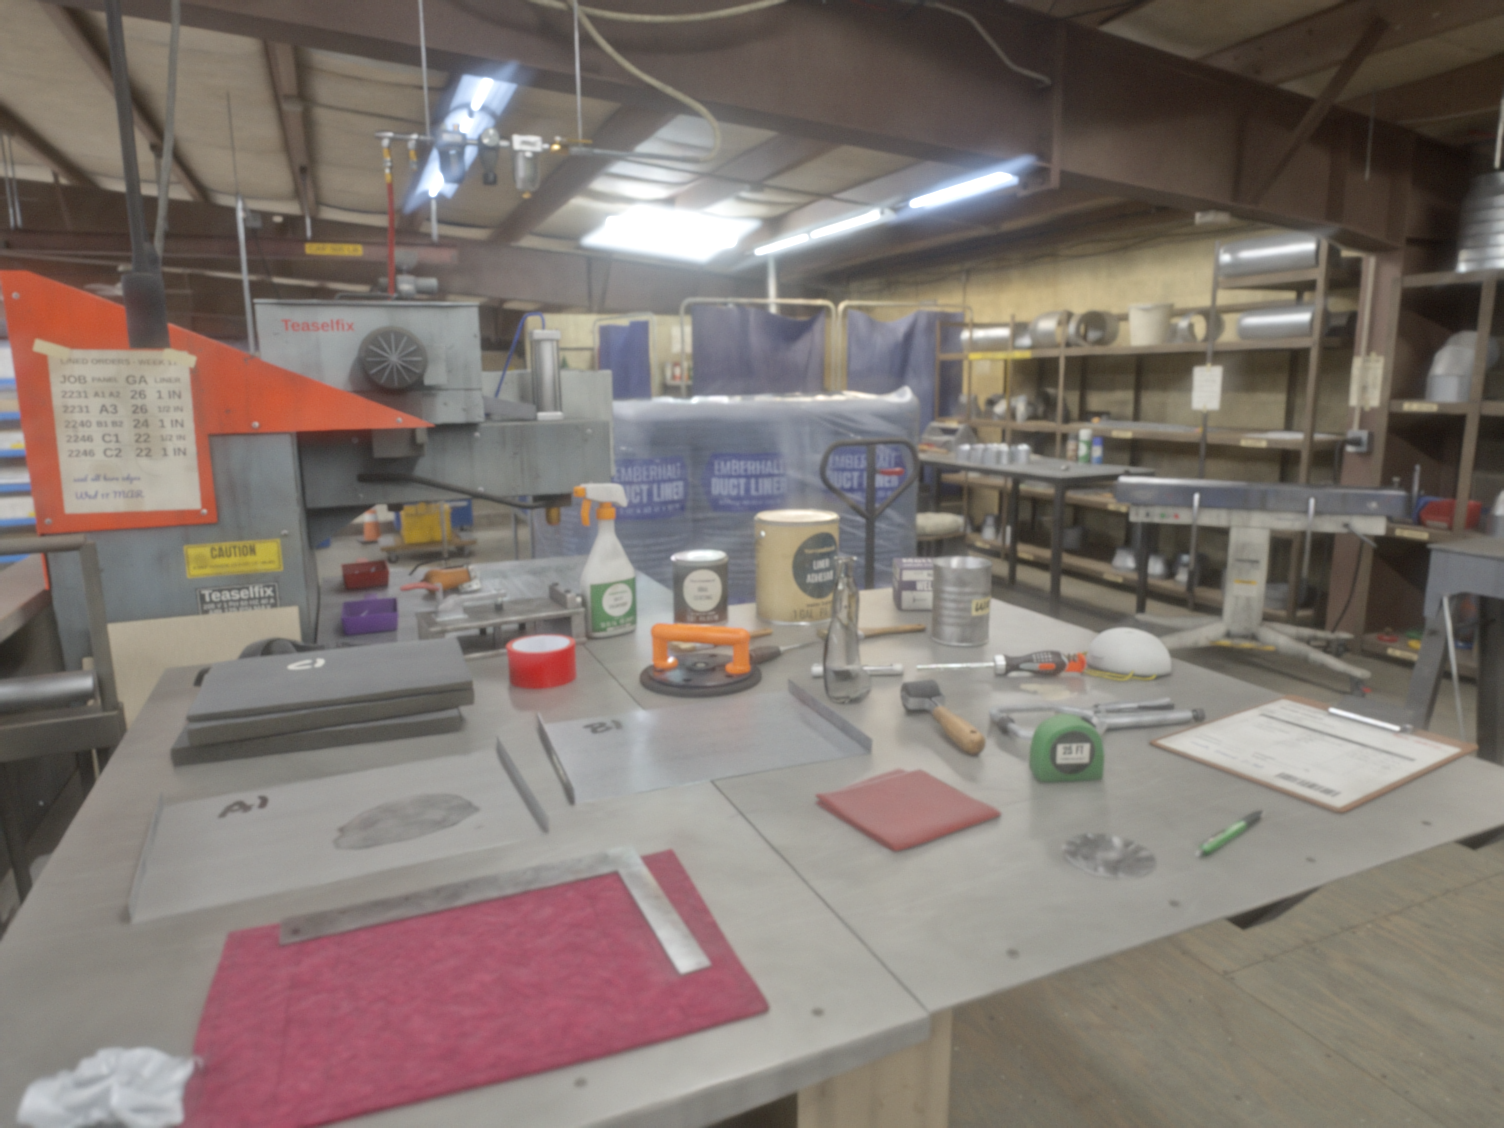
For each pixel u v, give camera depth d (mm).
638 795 1025
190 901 819
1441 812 956
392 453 1865
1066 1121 1835
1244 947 2385
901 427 4221
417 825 959
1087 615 5718
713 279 10859
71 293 1568
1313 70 3827
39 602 1744
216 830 951
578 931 763
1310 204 4358
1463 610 4769
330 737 1163
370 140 6615
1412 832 915
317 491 1951
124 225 8569
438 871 869
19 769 1902
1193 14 3672
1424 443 4980
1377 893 2620
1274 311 5234
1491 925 2453
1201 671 1425
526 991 688
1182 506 4704
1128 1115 1846
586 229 9513
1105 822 949
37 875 1540
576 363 9513
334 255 7248
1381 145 4480
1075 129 3776
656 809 991
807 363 7739
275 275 9119
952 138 3564
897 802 987
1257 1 3537
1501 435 4811
